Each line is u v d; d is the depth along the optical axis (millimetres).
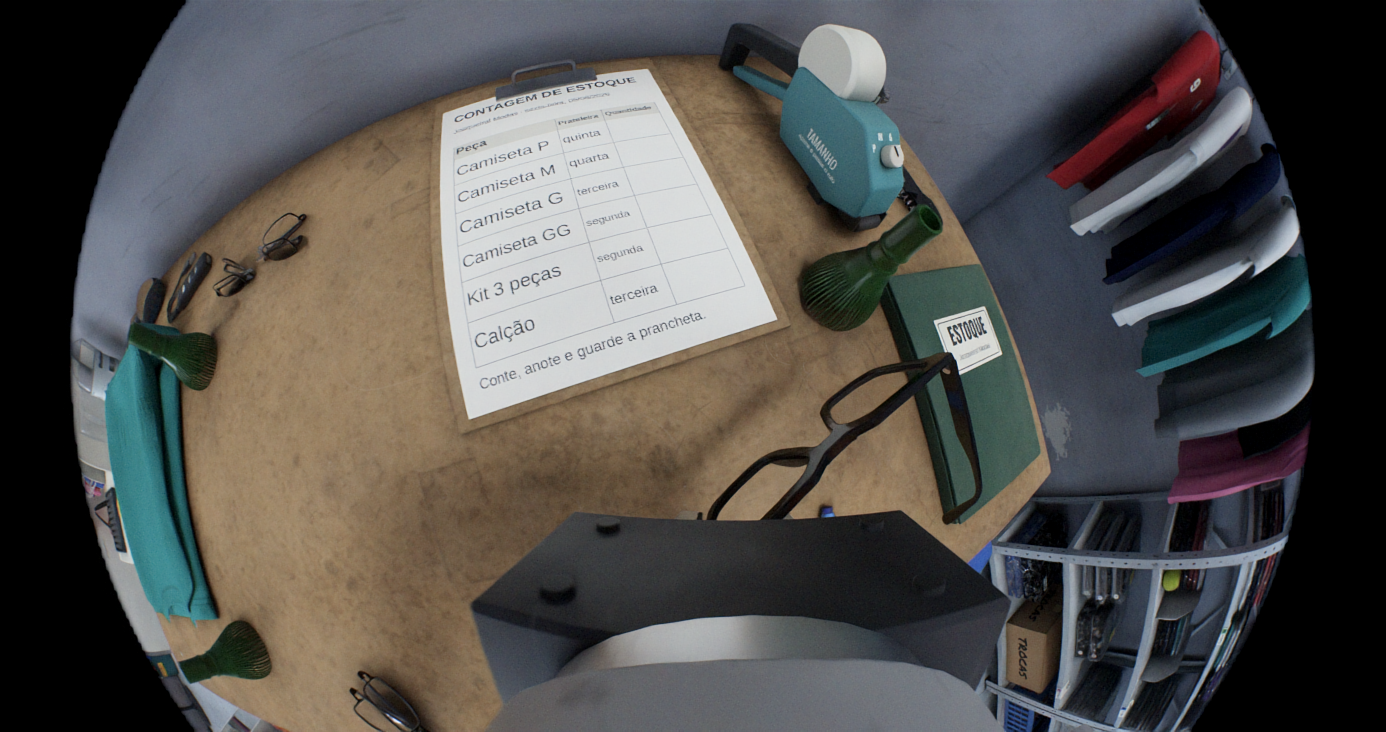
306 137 197
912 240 165
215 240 163
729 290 240
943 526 229
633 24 272
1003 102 475
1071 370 890
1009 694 756
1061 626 709
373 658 131
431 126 244
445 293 205
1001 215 1030
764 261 258
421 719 124
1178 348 312
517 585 51
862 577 53
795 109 249
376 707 102
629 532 78
